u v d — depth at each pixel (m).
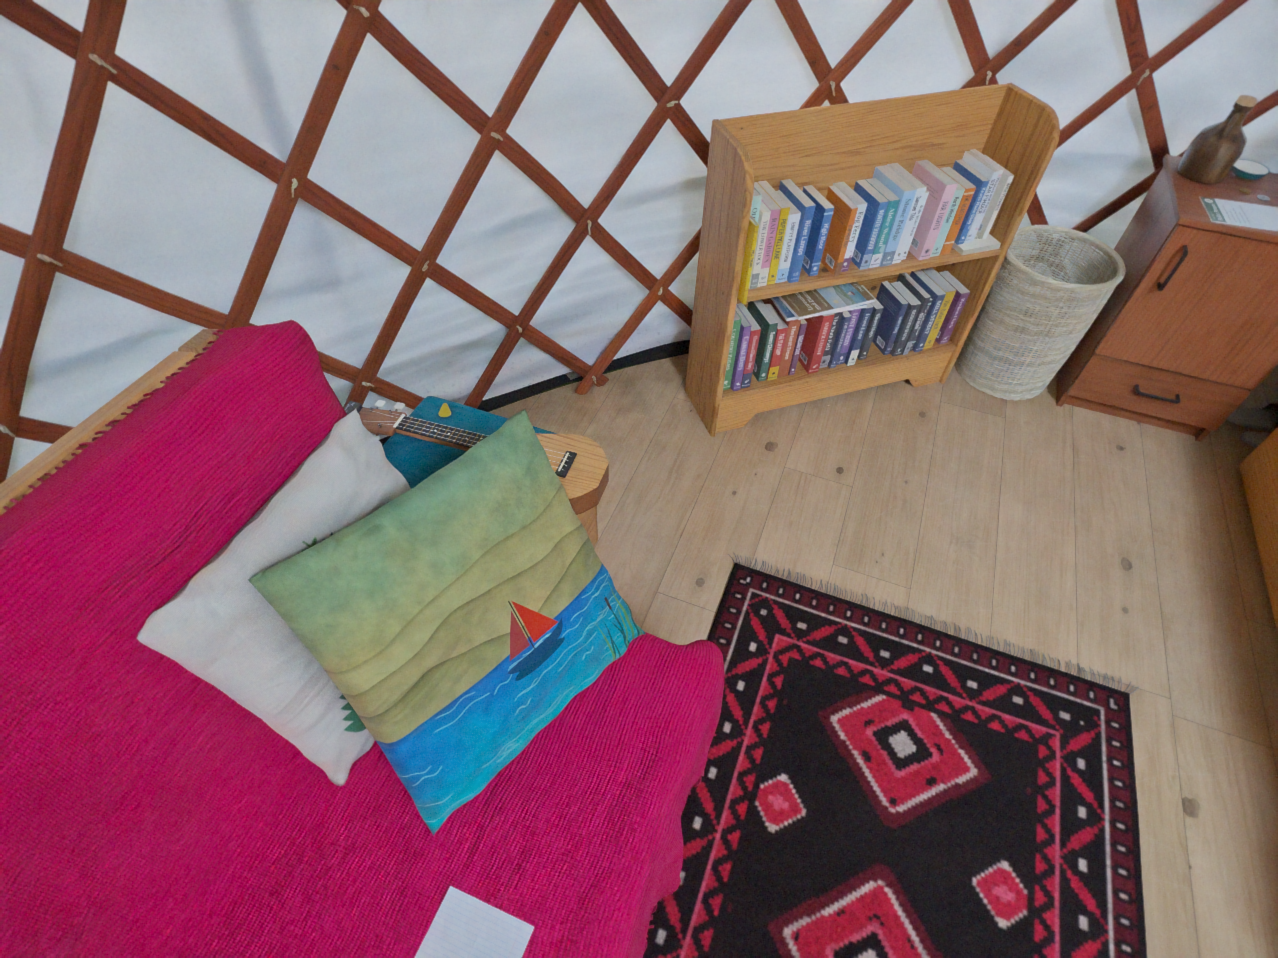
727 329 1.730
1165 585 1.723
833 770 1.413
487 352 1.916
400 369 1.791
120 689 0.820
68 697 0.772
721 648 1.579
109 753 0.817
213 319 1.388
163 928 0.883
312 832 0.983
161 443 0.837
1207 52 1.773
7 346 1.170
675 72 1.587
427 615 0.895
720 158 1.543
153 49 1.109
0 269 1.152
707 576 1.713
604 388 2.148
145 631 0.789
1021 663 1.570
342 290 1.554
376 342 1.639
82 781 0.794
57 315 1.242
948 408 2.121
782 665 1.559
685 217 1.884
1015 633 1.629
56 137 1.100
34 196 1.124
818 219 1.640
